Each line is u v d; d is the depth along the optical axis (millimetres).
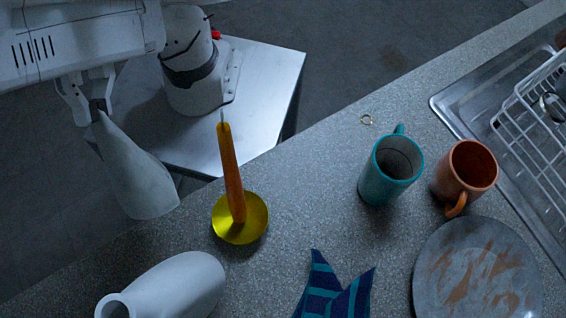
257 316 494
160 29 341
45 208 1469
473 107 667
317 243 542
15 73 205
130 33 304
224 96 832
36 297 483
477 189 488
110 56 286
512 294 506
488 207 574
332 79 1812
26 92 1736
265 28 1950
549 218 572
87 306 485
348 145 614
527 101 683
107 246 526
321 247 539
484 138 637
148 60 887
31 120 1661
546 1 846
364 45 1924
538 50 754
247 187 576
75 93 264
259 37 1919
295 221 555
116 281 504
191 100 780
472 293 507
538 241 547
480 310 496
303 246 539
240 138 798
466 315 493
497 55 727
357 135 623
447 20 2062
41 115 1675
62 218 1454
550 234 552
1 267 1340
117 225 1455
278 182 582
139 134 794
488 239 539
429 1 2131
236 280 514
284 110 832
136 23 309
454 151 559
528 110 520
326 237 546
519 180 602
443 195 543
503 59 722
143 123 807
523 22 791
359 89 1792
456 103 661
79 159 1577
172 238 537
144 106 826
